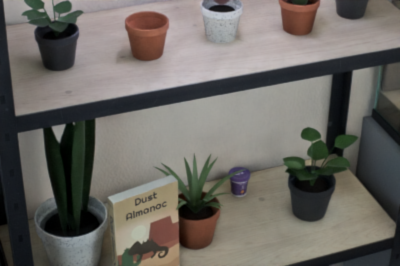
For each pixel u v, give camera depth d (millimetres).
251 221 2113
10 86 1504
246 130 2216
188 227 1978
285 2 1771
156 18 1731
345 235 2073
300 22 1785
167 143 2149
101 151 2092
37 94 1603
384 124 2270
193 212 2014
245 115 2190
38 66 1688
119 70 1678
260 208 2155
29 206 2099
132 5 1923
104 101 1591
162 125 2117
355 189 2222
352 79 2254
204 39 1786
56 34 1661
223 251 2023
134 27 1728
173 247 1942
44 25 1654
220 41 1771
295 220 2118
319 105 2259
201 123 2155
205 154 2208
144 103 1624
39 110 1558
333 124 2301
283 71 1700
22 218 1655
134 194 1817
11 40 1776
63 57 1656
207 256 2008
